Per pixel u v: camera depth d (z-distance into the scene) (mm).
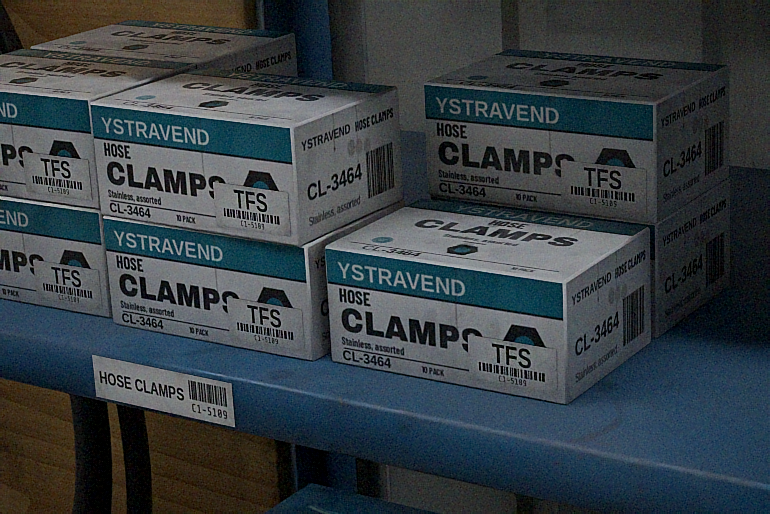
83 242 981
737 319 937
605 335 865
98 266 980
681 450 787
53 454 1663
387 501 1363
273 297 911
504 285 840
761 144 1218
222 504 1562
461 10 1316
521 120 921
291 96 931
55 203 987
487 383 860
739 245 1052
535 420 826
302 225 888
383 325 884
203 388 909
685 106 908
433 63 1342
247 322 925
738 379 860
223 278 926
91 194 970
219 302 932
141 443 1512
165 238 940
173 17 1441
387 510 1349
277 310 912
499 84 933
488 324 851
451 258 861
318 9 1367
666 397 844
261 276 912
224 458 1545
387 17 1353
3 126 990
